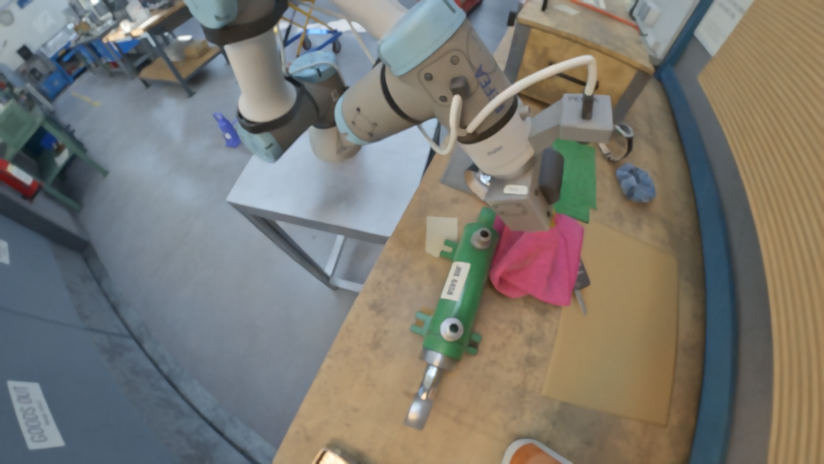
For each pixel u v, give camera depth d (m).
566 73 0.430
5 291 0.448
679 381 0.276
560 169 0.222
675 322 0.317
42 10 2.091
